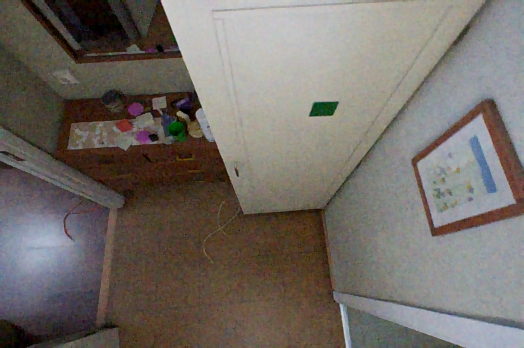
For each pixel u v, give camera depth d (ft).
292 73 2.259
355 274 4.885
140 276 6.704
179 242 6.980
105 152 4.945
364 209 4.219
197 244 6.965
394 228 3.286
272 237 7.029
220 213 7.235
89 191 5.924
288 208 6.723
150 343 6.224
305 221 7.171
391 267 3.441
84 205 7.296
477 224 1.913
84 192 5.953
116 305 6.485
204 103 2.543
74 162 5.149
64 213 7.222
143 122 5.049
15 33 3.957
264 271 6.751
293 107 2.715
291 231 7.082
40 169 4.711
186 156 5.283
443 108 2.272
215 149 5.101
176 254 6.881
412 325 2.959
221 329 6.323
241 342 6.236
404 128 2.899
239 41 1.915
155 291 6.591
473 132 1.901
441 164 2.261
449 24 1.919
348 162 4.161
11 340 6.076
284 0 1.657
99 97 5.399
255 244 6.969
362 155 3.985
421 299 2.812
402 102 2.783
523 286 1.673
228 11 1.682
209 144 5.006
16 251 6.893
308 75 2.297
